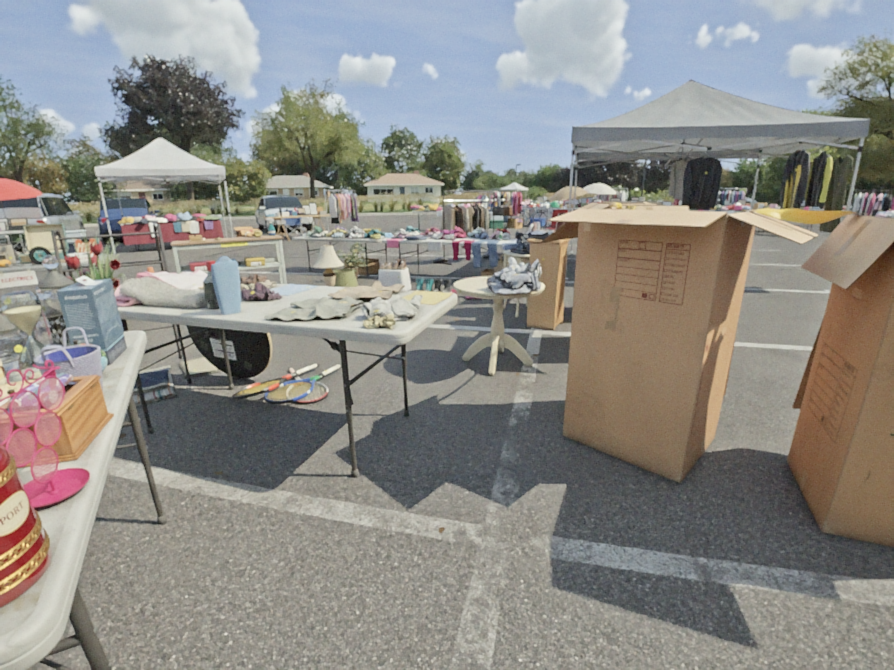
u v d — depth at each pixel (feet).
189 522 5.603
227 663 3.830
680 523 5.492
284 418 8.352
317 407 8.790
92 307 4.214
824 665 3.671
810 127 17.474
